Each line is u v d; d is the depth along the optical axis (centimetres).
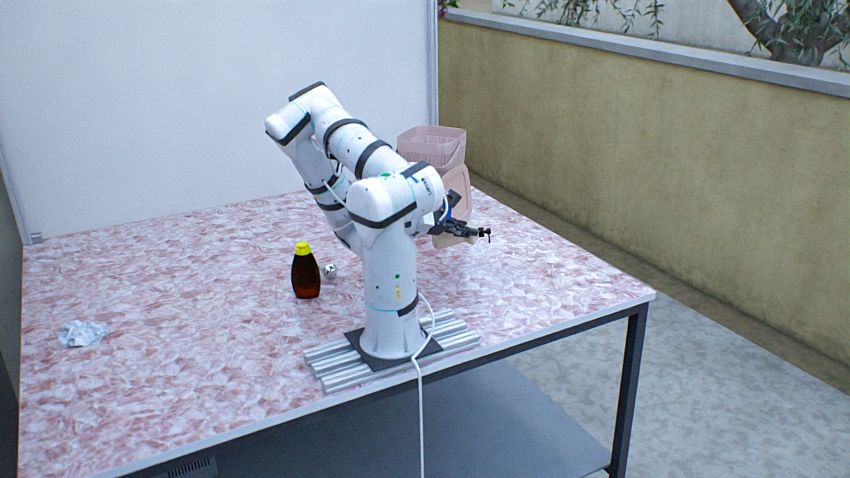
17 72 212.4
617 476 219.7
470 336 167.8
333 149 162.0
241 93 246.9
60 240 232.2
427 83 280.9
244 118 250.8
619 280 199.0
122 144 234.4
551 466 220.8
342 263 212.4
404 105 279.6
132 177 239.9
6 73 211.1
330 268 200.6
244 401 151.2
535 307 185.8
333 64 259.1
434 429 238.0
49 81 217.3
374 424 241.0
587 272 203.9
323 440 234.0
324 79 259.6
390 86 273.6
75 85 221.1
